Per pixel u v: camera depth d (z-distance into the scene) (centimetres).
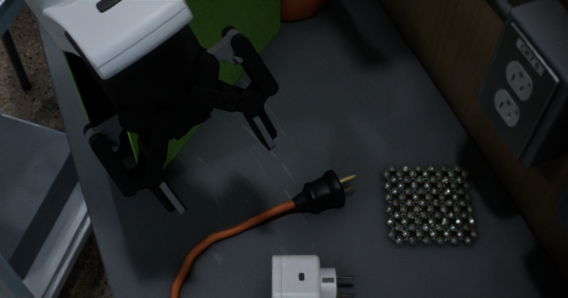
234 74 83.6
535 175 68.6
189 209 75.4
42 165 146.8
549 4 56.0
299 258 66.1
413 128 80.1
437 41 79.9
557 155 61.4
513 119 59.6
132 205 75.9
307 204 72.9
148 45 38.8
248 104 52.8
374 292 69.1
